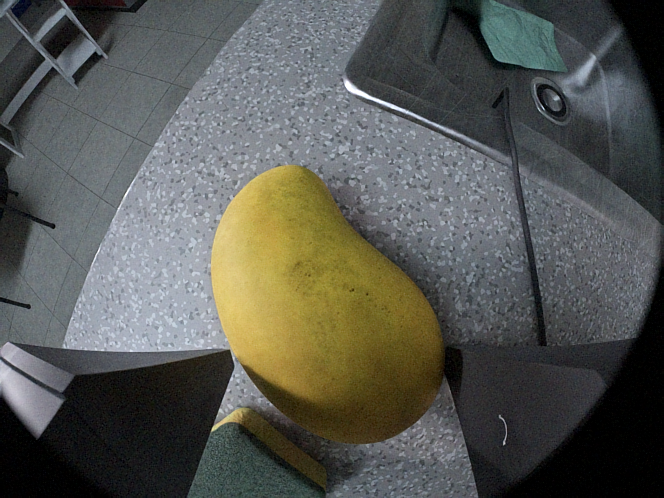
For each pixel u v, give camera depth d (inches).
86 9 67.05
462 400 3.38
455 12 17.00
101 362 2.13
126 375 2.10
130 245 6.89
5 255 45.80
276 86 7.86
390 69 7.68
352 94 7.61
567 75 15.12
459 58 15.74
